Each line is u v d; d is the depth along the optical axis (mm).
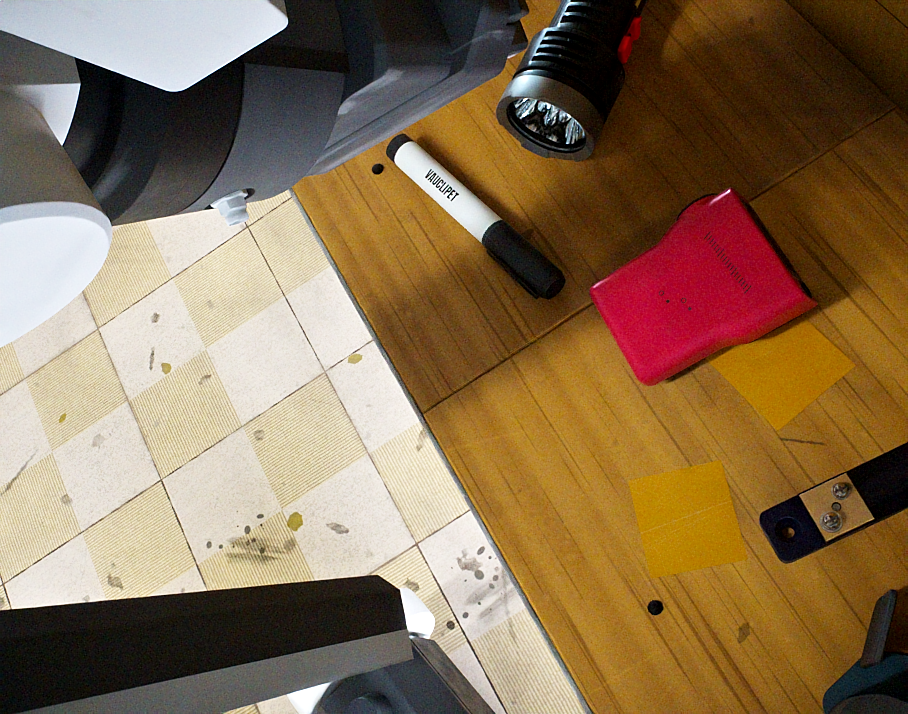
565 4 513
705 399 471
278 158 270
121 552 1463
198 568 1417
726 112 515
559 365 498
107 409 1552
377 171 566
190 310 1565
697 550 450
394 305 538
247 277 1552
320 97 269
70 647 58
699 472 461
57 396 1589
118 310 1607
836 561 432
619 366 489
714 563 446
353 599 90
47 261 194
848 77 501
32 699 55
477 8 307
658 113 527
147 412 1528
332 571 1355
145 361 1559
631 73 539
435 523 1333
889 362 452
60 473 1540
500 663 1249
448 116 566
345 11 287
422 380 518
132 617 64
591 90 492
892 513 424
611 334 495
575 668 450
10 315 208
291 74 255
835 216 481
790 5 521
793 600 432
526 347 507
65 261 199
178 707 65
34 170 179
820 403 455
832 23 492
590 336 498
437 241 542
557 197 529
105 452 1528
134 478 1497
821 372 459
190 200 258
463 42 312
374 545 1349
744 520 449
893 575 423
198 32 115
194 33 115
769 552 441
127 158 229
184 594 72
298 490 1409
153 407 1527
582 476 477
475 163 551
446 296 530
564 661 453
